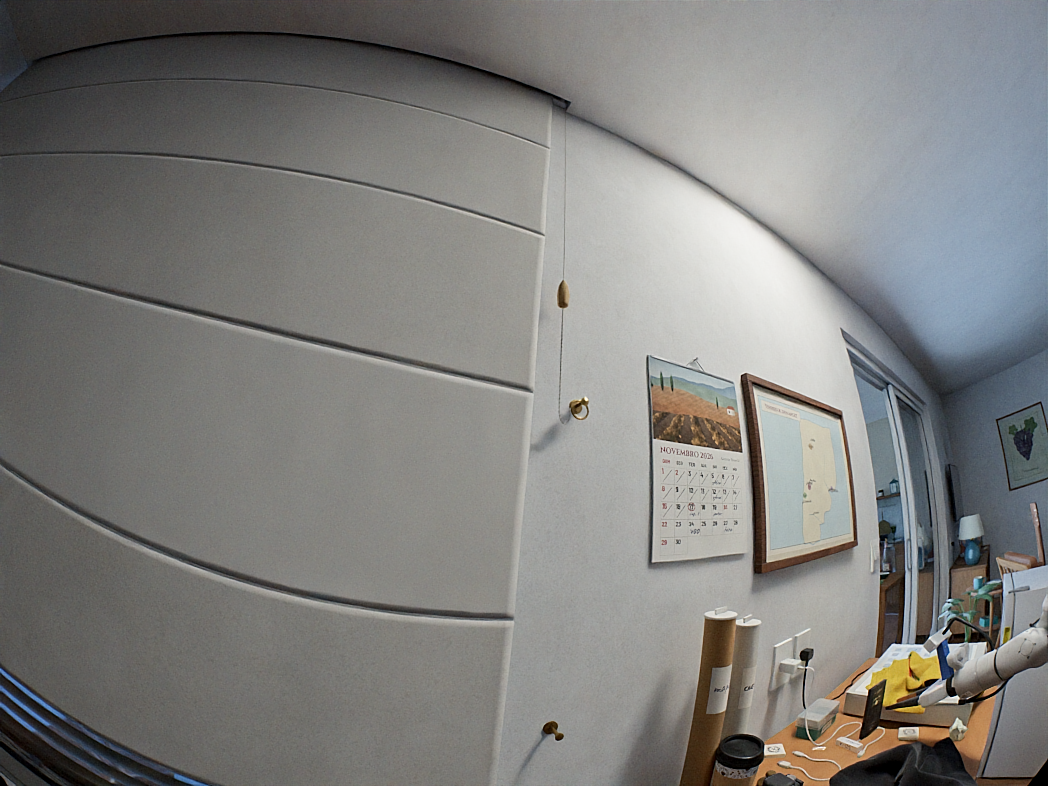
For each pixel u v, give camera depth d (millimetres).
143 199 421
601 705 434
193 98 532
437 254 603
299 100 635
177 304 406
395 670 353
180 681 232
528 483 542
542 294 686
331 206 564
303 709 287
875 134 753
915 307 1488
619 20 714
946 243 994
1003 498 1508
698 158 1111
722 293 936
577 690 435
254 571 339
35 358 260
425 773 296
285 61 677
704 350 807
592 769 377
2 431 194
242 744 228
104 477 283
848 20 463
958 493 1801
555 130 954
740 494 684
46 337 278
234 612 307
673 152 1112
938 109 523
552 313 677
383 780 273
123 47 485
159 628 250
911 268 1238
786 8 526
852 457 973
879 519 3075
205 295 429
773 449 770
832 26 507
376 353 504
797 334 1062
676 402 704
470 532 460
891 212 1011
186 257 432
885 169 854
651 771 395
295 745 258
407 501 447
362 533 411
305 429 430
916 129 642
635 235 874
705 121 966
